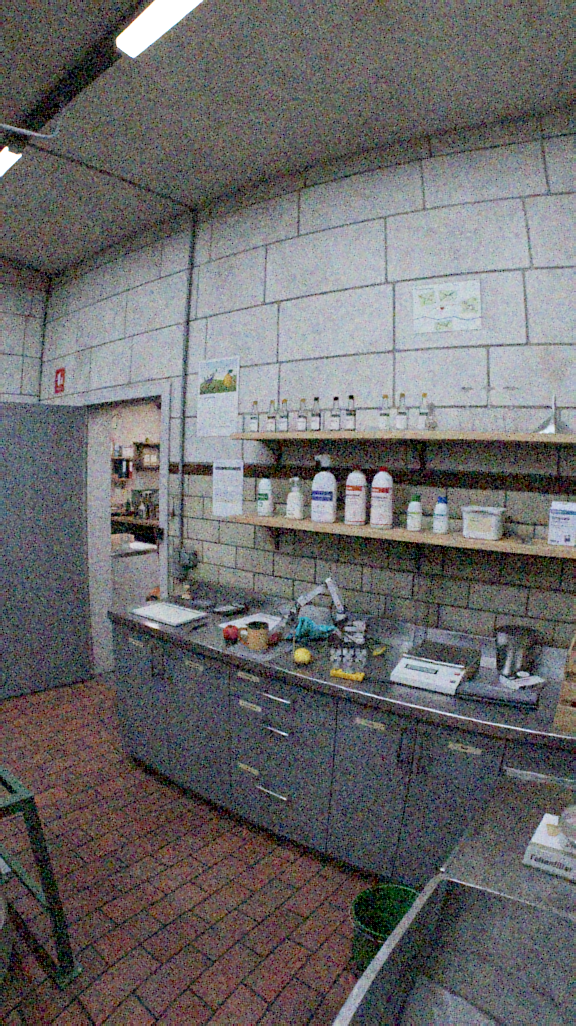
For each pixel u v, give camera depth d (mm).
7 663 3142
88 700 3302
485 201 1826
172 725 2271
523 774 1154
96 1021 1076
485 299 1880
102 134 2030
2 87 1570
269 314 2513
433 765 1522
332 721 1747
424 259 2015
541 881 754
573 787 1056
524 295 1788
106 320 3342
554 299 1714
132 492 8406
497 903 735
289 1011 1125
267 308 2518
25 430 3168
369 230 2154
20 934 1298
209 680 2099
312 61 1583
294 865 1831
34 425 3214
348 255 2229
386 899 1410
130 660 2423
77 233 3173
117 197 2733
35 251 3422
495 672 1777
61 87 1541
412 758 1570
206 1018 1098
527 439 1631
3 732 2681
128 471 8070
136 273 3137
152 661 2255
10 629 3161
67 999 1122
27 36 1368
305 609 2450
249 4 1283
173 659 2226
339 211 2236
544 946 680
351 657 1926
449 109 1737
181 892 1618
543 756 1306
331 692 1715
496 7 1276
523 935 702
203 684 2122
